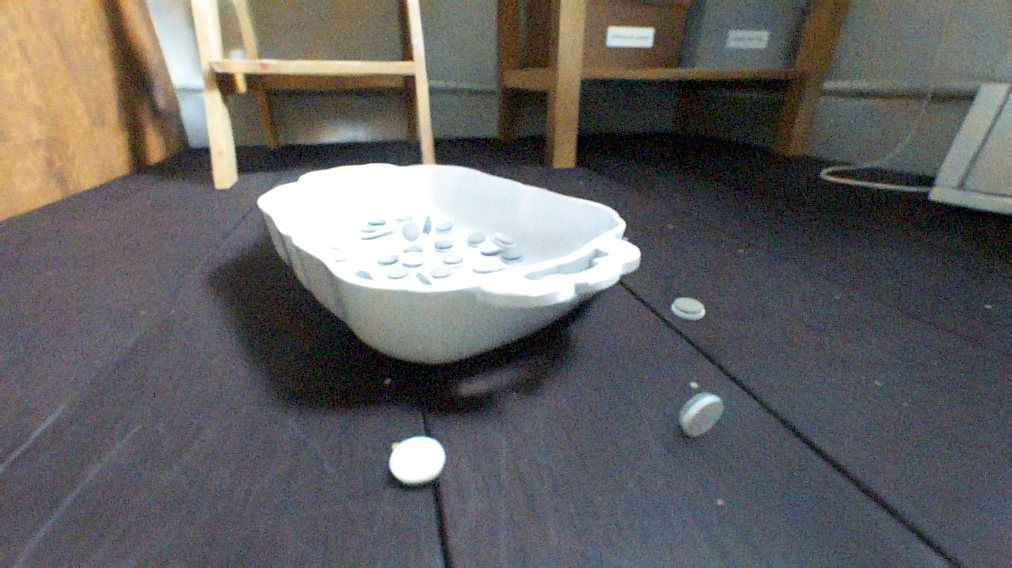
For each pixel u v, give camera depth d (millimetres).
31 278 440
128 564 189
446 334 269
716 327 361
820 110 1086
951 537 203
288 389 289
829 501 216
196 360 317
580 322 369
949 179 642
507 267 385
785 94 1176
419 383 324
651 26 953
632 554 191
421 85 873
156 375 302
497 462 236
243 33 1054
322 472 229
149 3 1071
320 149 1177
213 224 597
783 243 542
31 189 651
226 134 801
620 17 928
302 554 191
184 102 1147
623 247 315
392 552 191
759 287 429
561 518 206
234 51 1148
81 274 449
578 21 843
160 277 443
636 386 293
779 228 594
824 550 195
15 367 312
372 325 273
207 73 780
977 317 381
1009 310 393
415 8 874
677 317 376
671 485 223
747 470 232
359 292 263
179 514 209
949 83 859
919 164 907
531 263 454
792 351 330
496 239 469
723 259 493
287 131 1236
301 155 1092
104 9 883
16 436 255
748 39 1026
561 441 249
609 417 267
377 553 191
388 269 424
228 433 254
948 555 197
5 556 196
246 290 419
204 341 340
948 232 577
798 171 938
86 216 624
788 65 1177
